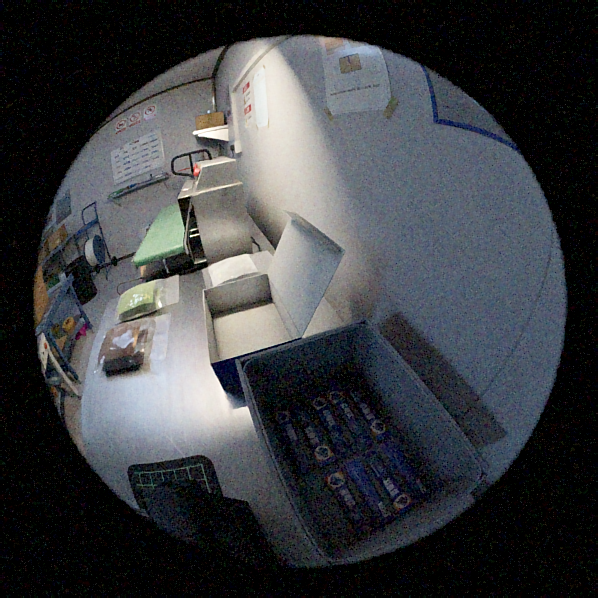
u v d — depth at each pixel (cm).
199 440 33.2
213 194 70.9
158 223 103.0
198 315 58.7
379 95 26.9
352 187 45.0
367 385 37.8
